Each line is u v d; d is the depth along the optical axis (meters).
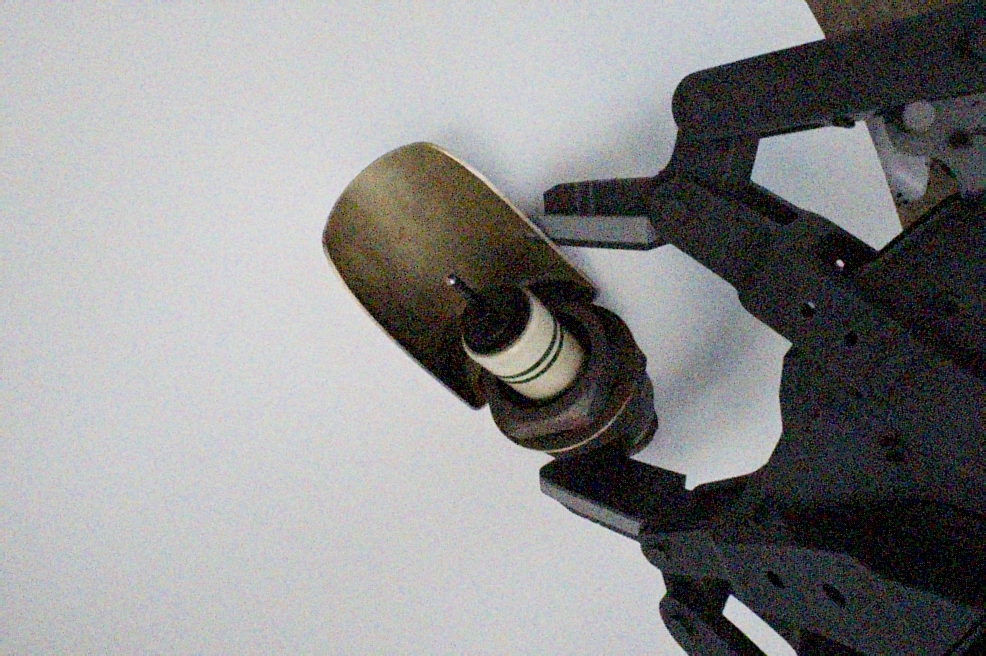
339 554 0.120
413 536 0.125
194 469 0.114
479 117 0.137
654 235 0.090
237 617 0.113
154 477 0.111
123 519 0.109
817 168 0.158
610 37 0.145
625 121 0.144
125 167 0.117
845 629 0.051
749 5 0.156
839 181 0.160
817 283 0.057
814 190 0.157
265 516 0.117
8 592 0.104
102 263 0.114
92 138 0.115
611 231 0.094
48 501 0.106
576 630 0.132
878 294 0.054
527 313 0.088
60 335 0.109
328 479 0.122
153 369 0.115
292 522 0.118
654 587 0.138
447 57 0.136
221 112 0.124
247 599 0.113
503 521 0.130
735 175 0.082
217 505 0.114
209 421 0.117
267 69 0.127
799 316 0.059
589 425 0.091
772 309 0.063
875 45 0.052
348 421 0.125
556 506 0.134
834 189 0.159
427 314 0.117
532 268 0.129
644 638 0.136
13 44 0.111
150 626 0.109
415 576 0.124
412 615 0.122
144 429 0.112
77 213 0.113
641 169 0.144
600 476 0.109
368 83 0.132
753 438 0.148
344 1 0.132
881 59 0.052
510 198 0.137
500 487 0.131
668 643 0.138
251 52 0.127
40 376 0.107
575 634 0.131
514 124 0.139
